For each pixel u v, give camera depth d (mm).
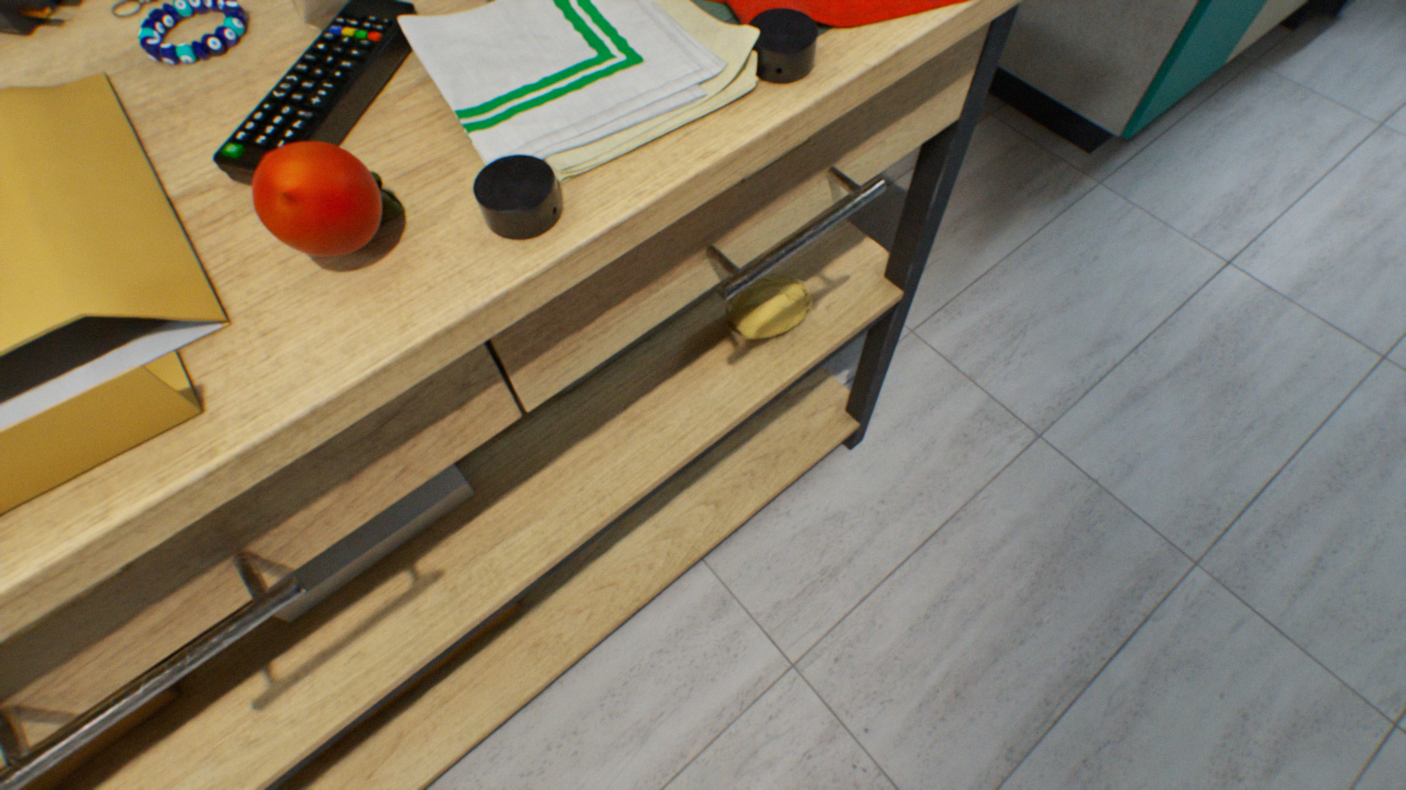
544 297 416
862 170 632
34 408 358
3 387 364
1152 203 1614
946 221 1602
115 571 347
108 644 419
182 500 344
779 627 1173
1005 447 1324
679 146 444
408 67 487
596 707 1119
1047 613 1175
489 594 739
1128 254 1543
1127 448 1318
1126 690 1116
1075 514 1258
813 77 474
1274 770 1061
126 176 418
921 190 790
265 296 392
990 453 1319
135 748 677
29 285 344
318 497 451
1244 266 1520
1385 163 1655
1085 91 1604
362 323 382
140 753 675
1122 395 1373
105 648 420
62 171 394
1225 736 1083
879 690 1123
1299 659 1135
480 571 752
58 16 521
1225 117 1744
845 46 489
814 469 1310
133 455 346
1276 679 1121
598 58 473
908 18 502
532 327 477
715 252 549
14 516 332
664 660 1151
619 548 1131
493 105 453
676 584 1211
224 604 461
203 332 378
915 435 1340
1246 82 1803
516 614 1084
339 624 728
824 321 901
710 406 844
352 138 454
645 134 444
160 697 679
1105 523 1249
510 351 478
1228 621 1165
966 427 1346
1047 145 1713
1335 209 1591
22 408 358
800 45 454
